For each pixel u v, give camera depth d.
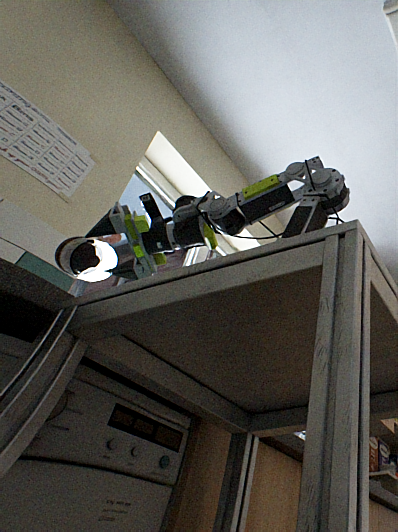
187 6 1.690
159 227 0.912
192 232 0.928
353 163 2.286
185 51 1.823
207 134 2.105
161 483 0.752
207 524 0.802
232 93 1.975
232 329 0.620
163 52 1.824
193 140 1.987
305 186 0.902
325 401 0.350
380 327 0.550
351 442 0.322
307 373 0.734
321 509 0.304
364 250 0.473
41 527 0.595
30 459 0.597
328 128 2.123
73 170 1.355
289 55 1.846
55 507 0.606
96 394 0.667
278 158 2.257
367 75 1.920
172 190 1.992
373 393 0.803
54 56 1.419
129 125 1.626
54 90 1.378
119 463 0.678
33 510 0.589
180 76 1.907
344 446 0.320
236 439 0.843
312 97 1.997
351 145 2.200
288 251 0.483
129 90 1.668
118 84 1.622
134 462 0.701
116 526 0.667
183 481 0.783
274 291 0.486
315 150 2.221
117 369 0.631
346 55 1.851
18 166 1.219
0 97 1.244
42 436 0.596
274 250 0.491
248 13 1.712
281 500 1.034
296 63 1.874
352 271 0.426
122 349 0.619
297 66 1.884
